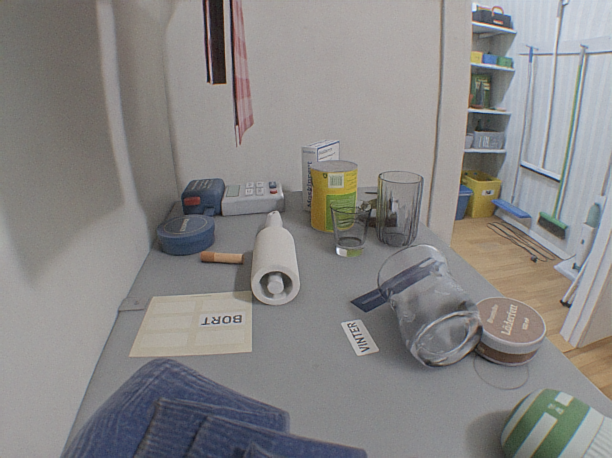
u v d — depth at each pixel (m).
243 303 0.385
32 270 0.214
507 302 0.322
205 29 0.311
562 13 1.788
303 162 0.611
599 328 1.330
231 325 0.349
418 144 0.805
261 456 0.137
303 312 0.369
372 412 0.248
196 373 0.223
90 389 0.259
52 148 0.249
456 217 2.794
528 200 2.478
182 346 0.319
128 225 0.437
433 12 0.675
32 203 0.219
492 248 2.327
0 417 0.157
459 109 0.770
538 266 2.064
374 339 0.327
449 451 0.209
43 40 0.222
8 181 0.190
